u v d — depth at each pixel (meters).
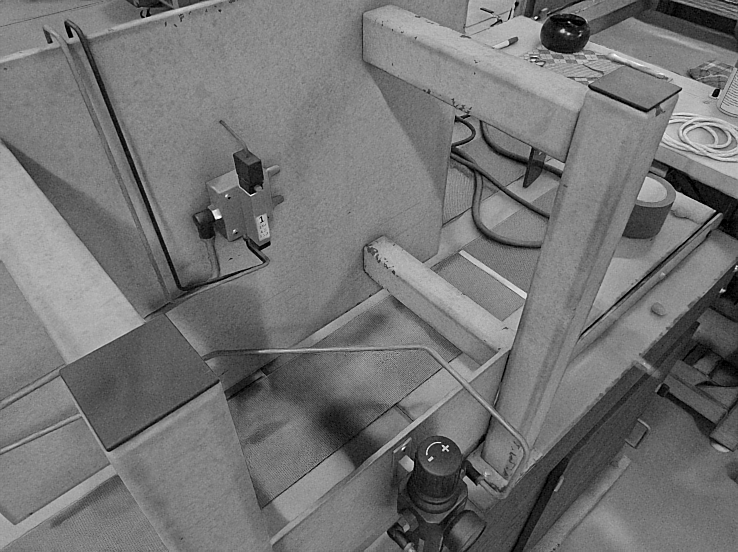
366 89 0.629
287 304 0.744
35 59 0.398
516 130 0.489
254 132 0.558
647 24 2.067
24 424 0.563
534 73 0.475
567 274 0.515
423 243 0.893
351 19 0.563
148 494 0.241
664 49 1.919
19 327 0.502
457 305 0.710
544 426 0.846
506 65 0.485
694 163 1.164
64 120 0.433
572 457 0.995
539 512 1.153
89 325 0.282
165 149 0.503
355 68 0.601
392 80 0.649
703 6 2.052
